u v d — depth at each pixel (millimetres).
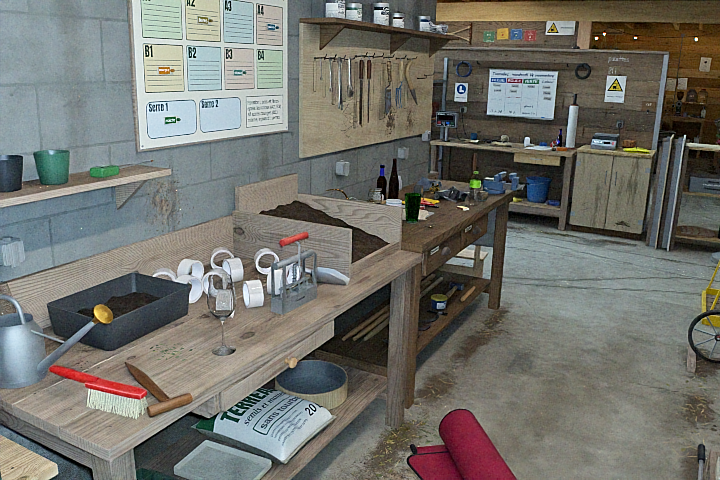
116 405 1457
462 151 7634
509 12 9366
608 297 4766
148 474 2105
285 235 2529
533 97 7036
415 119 4210
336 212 2942
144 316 1857
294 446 2350
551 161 6624
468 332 4075
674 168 5866
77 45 1892
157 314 1909
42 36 1784
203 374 1659
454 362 3653
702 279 5238
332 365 2942
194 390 1575
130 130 2129
